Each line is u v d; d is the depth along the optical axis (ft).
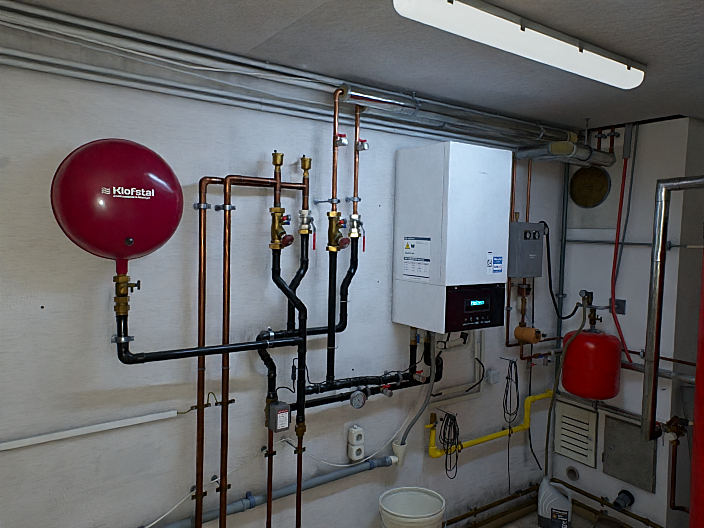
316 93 7.918
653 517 10.413
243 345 6.926
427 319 8.306
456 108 8.851
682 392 10.117
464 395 10.213
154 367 6.786
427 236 8.277
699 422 7.500
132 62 6.416
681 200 9.886
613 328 10.945
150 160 6.009
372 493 9.058
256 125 7.391
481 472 10.705
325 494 8.485
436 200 8.103
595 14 5.360
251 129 7.351
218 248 7.178
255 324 7.572
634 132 10.555
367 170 8.564
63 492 6.284
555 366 11.836
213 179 6.808
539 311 11.519
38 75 5.879
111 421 6.526
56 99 5.988
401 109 8.143
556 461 12.079
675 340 10.056
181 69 6.752
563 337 11.675
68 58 6.032
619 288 10.830
